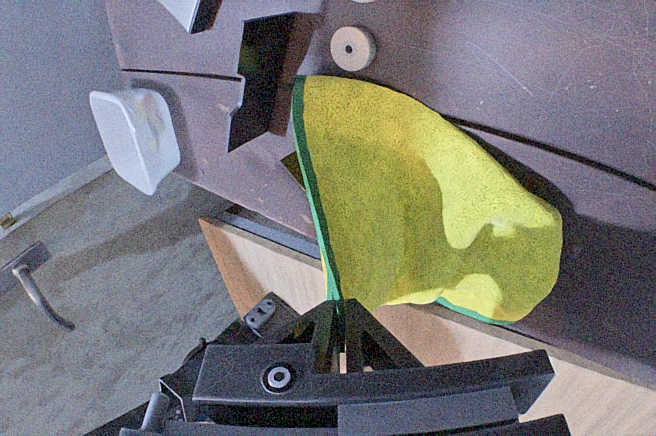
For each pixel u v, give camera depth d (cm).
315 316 11.4
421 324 34.8
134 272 56.8
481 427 6.4
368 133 16.2
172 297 73.3
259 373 7.7
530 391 7.1
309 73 17.6
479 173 13.4
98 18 50.7
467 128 14.3
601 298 14.2
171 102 27.2
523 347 28.1
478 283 18.3
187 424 7.5
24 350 40.1
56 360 48.1
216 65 21.4
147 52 25.3
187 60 22.8
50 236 36.7
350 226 14.8
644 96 9.0
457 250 15.1
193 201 60.8
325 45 16.0
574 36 9.5
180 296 76.3
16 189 49.5
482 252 16.3
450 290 20.1
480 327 30.8
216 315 101.7
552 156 12.6
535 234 13.0
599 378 24.0
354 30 14.0
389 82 15.3
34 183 52.5
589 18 8.8
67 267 41.9
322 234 13.2
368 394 7.0
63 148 55.6
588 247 13.5
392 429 6.5
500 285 16.3
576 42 9.6
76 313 48.0
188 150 29.8
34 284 33.0
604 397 24.6
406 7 12.7
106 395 69.1
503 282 16.0
